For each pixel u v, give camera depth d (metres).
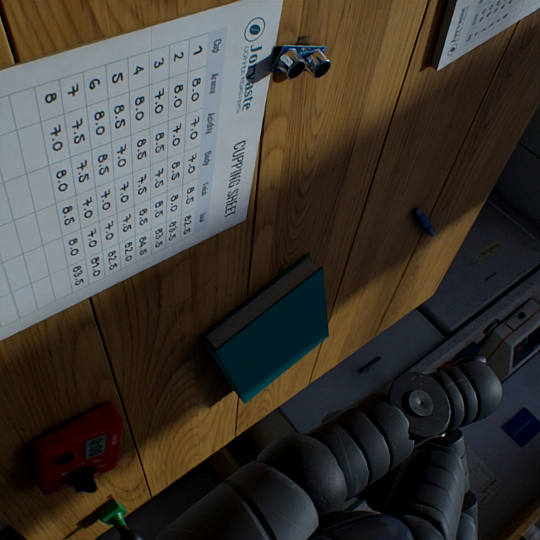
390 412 0.151
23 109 0.322
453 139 0.723
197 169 0.451
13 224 0.374
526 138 2.243
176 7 0.339
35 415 0.558
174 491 2.330
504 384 2.694
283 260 0.661
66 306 0.467
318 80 0.471
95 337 0.529
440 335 2.109
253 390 0.831
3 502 0.644
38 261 0.412
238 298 0.657
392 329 2.107
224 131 0.440
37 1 0.287
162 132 0.400
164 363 0.654
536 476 2.484
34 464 0.620
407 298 1.112
